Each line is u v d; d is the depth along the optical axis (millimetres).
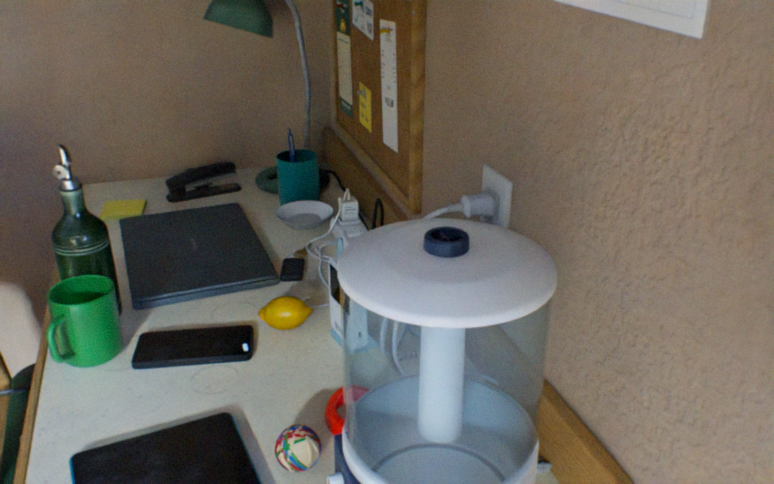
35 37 1412
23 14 1389
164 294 1088
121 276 1181
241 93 1572
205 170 1467
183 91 1535
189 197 1468
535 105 744
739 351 512
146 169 1580
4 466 1199
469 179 931
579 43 654
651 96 568
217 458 784
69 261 995
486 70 843
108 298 937
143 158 1569
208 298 1115
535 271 603
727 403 531
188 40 1497
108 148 1539
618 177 623
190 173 1461
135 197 1485
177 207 1438
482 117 870
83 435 836
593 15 628
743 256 497
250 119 1600
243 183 1556
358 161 1442
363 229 1249
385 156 1235
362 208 1410
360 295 580
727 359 525
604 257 660
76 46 1441
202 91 1546
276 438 829
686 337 566
